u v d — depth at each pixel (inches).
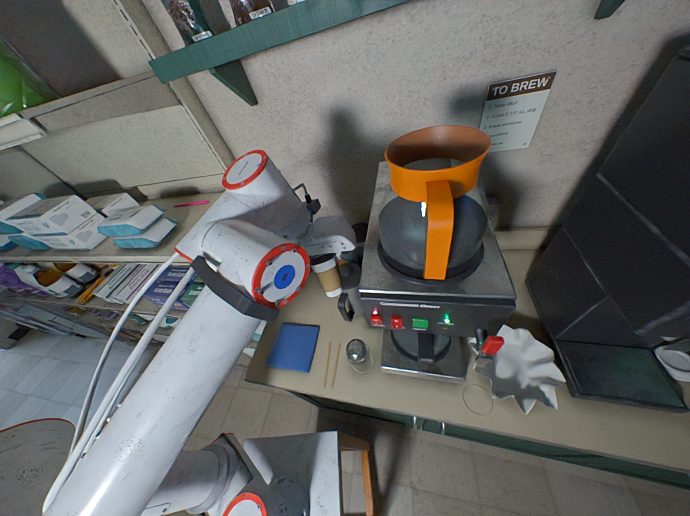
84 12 20.73
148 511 14.67
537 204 28.51
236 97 25.89
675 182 12.75
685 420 18.94
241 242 9.73
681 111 12.44
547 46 18.21
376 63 21.13
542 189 26.97
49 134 32.70
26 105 16.73
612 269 16.74
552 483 40.05
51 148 34.76
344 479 46.67
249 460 22.80
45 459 10.75
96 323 62.19
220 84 25.18
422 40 19.37
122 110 19.97
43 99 17.36
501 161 25.49
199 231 11.51
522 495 39.94
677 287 12.70
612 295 16.75
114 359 81.84
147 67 23.24
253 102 24.91
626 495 37.43
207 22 18.69
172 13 17.97
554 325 23.47
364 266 15.31
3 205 32.43
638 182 14.80
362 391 25.95
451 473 43.70
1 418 76.37
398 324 15.08
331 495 23.94
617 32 16.98
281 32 16.08
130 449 7.70
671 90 12.91
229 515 18.77
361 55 20.91
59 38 22.80
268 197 12.85
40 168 38.92
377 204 19.61
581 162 24.00
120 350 84.01
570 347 22.76
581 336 22.14
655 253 13.81
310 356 29.56
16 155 37.59
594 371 21.11
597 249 18.05
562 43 17.94
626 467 29.13
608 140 22.10
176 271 40.94
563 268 22.03
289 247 9.51
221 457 20.66
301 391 27.55
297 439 27.90
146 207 26.41
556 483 39.94
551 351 22.51
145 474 7.93
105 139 31.38
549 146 23.46
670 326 13.71
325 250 18.73
